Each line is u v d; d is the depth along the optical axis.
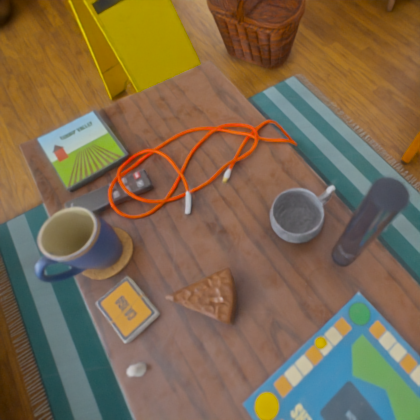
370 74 1.428
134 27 0.973
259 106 1.312
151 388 0.437
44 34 1.526
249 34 1.262
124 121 0.669
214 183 0.599
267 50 1.314
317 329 0.478
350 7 1.679
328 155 1.197
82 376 0.836
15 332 0.888
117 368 0.448
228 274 0.451
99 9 0.879
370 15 1.648
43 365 0.847
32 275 0.962
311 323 0.482
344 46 1.521
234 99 0.704
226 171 0.602
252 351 0.462
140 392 0.435
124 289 0.486
